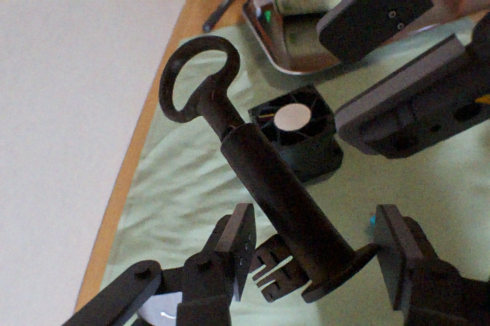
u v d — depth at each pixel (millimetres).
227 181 280
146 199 298
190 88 393
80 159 290
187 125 349
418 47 310
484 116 62
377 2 91
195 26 508
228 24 474
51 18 268
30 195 230
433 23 300
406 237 90
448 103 59
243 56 400
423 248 90
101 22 342
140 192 307
